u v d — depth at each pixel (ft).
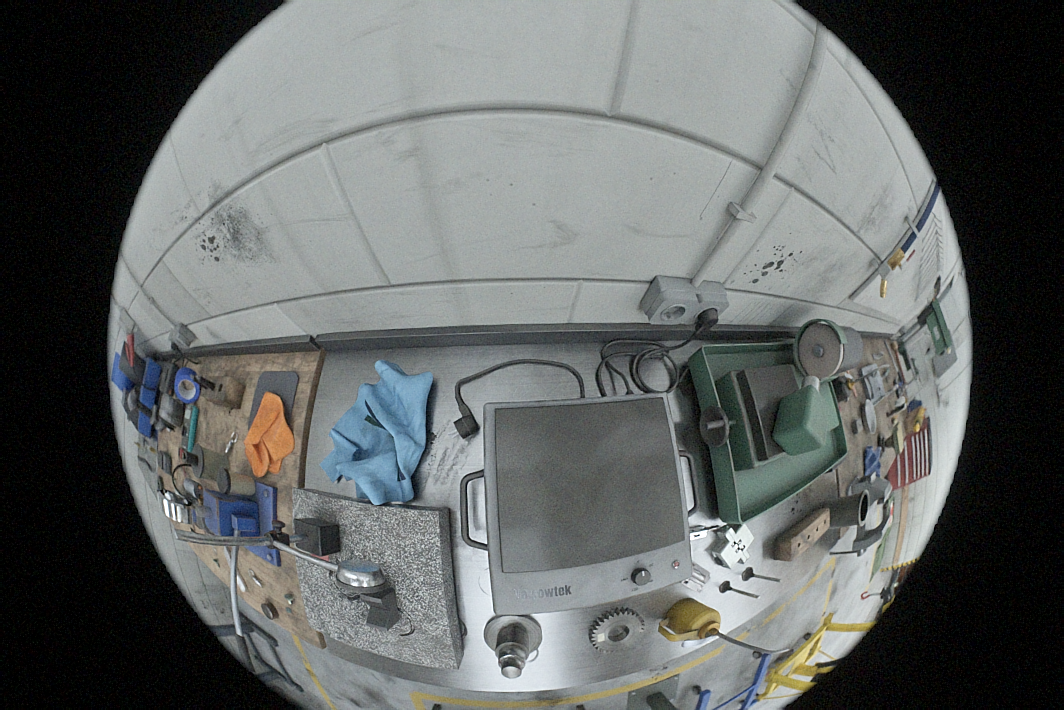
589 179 0.836
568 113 0.617
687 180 0.812
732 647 2.115
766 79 0.335
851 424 1.622
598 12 0.291
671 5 0.212
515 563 0.943
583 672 0.782
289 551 0.516
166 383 0.899
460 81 0.482
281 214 0.689
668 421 1.349
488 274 1.255
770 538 1.181
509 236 1.059
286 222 0.733
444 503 1.278
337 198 0.735
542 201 0.916
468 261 1.164
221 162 0.307
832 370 1.151
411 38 0.312
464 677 0.709
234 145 0.297
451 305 1.443
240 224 0.611
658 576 0.951
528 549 0.979
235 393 1.241
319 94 0.356
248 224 0.640
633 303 1.554
